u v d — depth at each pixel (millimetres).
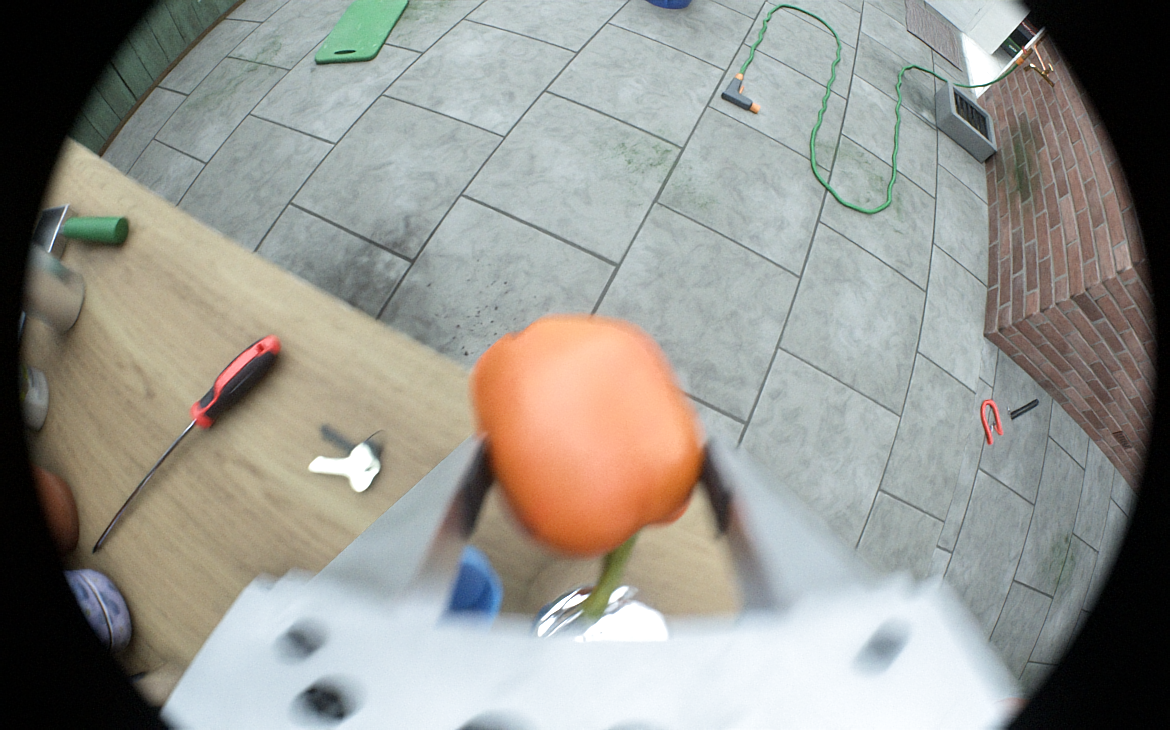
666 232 1358
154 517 282
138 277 327
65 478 267
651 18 1601
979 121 1639
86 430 285
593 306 1284
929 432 1314
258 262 345
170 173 1240
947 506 1263
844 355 1336
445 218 1298
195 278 335
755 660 58
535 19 1536
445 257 1271
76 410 286
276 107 1340
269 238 1229
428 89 1404
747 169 1452
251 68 1377
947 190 1586
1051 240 1140
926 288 1443
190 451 302
